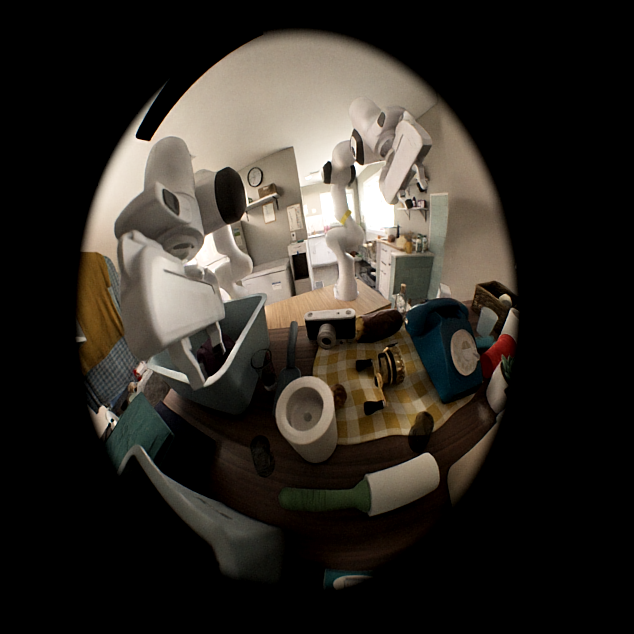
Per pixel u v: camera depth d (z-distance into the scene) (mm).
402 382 222
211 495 127
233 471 165
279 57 312
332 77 493
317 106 851
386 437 163
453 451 86
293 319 839
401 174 194
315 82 554
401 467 101
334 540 77
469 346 131
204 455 174
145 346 57
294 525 100
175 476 117
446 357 157
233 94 510
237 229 2124
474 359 122
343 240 719
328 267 4401
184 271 121
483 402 92
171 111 336
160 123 334
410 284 1456
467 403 117
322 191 4000
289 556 67
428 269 1309
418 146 118
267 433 220
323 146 1725
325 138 1489
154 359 266
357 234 692
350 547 65
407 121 110
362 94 625
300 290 2289
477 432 73
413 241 1498
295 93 665
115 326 351
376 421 189
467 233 331
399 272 1429
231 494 134
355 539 71
